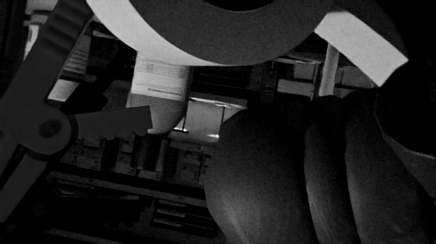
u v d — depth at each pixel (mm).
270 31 129
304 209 53
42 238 3718
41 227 282
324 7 135
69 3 265
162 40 119
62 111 278
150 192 3516
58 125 265
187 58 125
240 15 125
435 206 51
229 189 55
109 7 122
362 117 53
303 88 1628
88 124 267
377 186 51
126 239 3704
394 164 51
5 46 298
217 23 123
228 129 63
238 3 136
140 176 3560
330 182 52
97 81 291
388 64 156
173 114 556
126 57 293
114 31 131
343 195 52
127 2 114
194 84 3830
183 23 119
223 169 56
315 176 52
